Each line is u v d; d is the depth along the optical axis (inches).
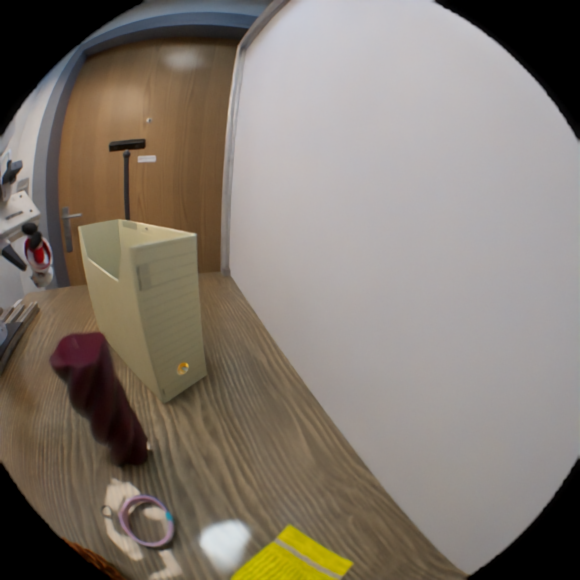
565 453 2.21
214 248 50.98
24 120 13.18
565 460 2.00
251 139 22.50
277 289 20.00
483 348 5.90
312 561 6.28
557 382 3.49
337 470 11.02
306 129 13.16
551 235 3.62
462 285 6.47
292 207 16.11
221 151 42.43
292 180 15.64
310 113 12.47
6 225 6.52
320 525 8.16
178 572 4.80
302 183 14.52
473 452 5.86
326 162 11.97
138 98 30.38
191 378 15.45
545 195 3.50
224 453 11.38
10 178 5.68
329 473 10.85
